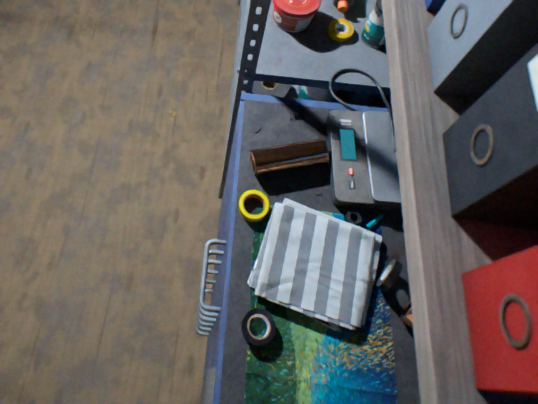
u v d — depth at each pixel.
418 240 0.347
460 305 0.324
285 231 0.841
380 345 0.770
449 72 0.384
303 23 1.090
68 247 1.727
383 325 0.785
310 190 0.904
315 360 0.760
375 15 1.027
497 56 0.356
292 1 1.073
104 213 1.789
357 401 0.732
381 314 0.794
